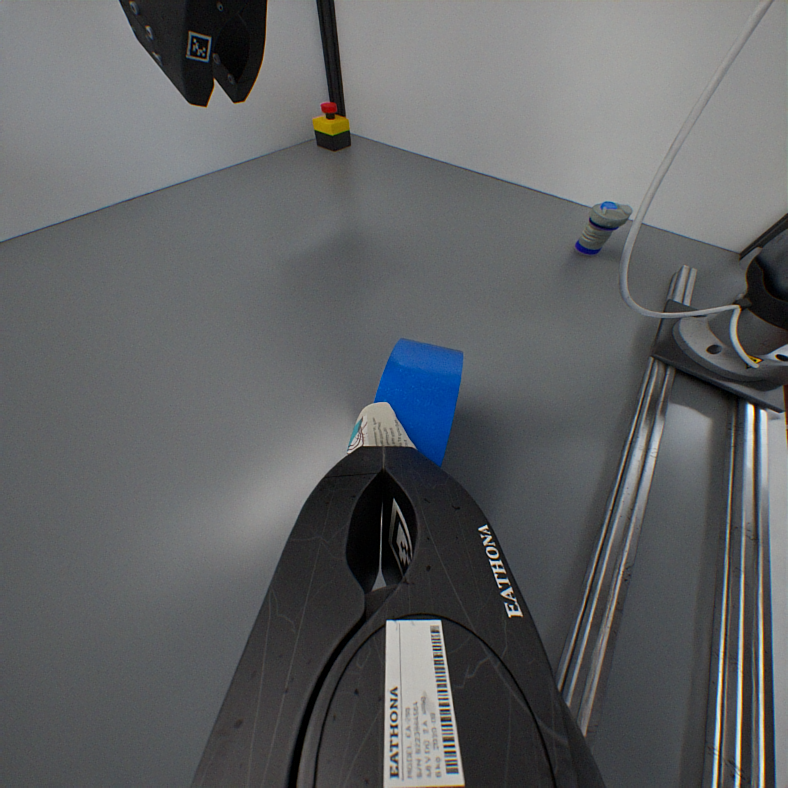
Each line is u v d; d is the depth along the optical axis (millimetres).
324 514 82
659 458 276
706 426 298
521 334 365
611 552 211
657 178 151
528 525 238
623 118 471
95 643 188
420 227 509
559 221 540
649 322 387
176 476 250
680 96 423
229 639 191
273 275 415
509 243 489
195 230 476
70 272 402
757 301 272
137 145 498
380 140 745
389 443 145
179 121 525
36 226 456
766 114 391
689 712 180
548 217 548
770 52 360
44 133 417
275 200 546
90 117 442
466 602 61
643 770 166
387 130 716
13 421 273
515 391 315
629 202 538
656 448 260
